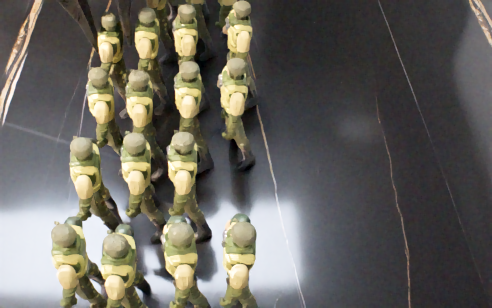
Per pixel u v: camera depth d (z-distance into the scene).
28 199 0.414
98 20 0.549
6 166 0.435
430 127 0.442
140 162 0.329
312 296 0.357
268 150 0.434
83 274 0.311
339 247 0.378
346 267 0.368
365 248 0.377
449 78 0.476
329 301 0.354
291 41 0.514
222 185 0.415
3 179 0.427
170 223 0.286
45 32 0.542
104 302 0.337
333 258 0.373
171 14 0.535
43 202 0.412
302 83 0.479
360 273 0.365
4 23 0.557
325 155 0.429
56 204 0.410
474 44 0.504
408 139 0.435
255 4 0.552
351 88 0.473
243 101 0.362
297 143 0.437
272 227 0.391
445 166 0.417
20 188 0.421
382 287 0.358
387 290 0.356
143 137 0.322
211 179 0.419
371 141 0.435
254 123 0.452
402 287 0.357
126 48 0.519
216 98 0.472
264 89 0.476
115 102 0.474
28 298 0.362
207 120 0.456
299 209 0.399
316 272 0.367
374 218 0.391
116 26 0.410
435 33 0.515
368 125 0.446
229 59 0.362
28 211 0.407
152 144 0.397
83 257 0.301
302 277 0.366
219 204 0.405
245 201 0.405
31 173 0.430
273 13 0.542
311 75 0.484
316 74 0.485
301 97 0.468
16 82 0.498
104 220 0.369
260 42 0.515
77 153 0.319
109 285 0.281
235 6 0.394
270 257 0.376
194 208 0.362
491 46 0.502
